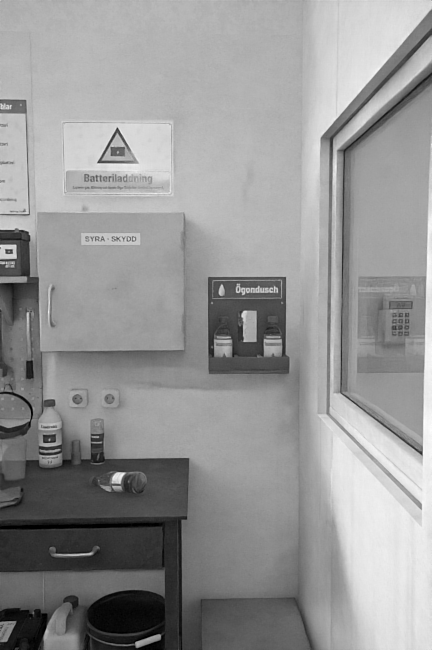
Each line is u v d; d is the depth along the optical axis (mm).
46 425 2274
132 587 2460
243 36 2316
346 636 1696
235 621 2262
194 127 2335
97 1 2291
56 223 2112
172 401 2410
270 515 2456
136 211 2352
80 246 2120
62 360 2385
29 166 2327
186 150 2340
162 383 2404
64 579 2450
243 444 2431
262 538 2462
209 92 2327
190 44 2312
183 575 2463
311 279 2160
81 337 2143
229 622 2256
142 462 2355
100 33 2300
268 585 2477
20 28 2290
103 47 2304
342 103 1703
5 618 2177
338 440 1766
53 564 1854
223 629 2211
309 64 2189
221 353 2317
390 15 1291
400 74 1349
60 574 2448
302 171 2333
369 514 1458
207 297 2384
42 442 2283
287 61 2327
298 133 2348
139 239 2124
